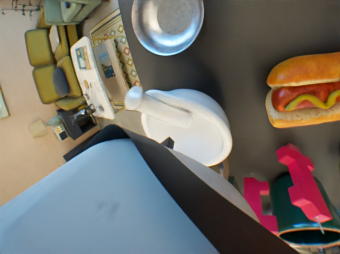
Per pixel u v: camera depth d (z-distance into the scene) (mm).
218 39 131
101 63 1230
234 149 141
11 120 725
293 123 71
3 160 510
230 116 137
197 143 129
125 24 174
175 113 114
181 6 136
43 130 921
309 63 74
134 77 1265
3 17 841
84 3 955
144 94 92
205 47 137
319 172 96
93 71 874
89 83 941
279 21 106
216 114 91
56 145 1085
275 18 107
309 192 52
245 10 117
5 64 817
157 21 149
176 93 107
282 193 90
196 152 119
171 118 109
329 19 85
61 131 1161
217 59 134
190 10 133
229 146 87
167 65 157
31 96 1028
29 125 886
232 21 123
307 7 93
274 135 120
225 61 132
